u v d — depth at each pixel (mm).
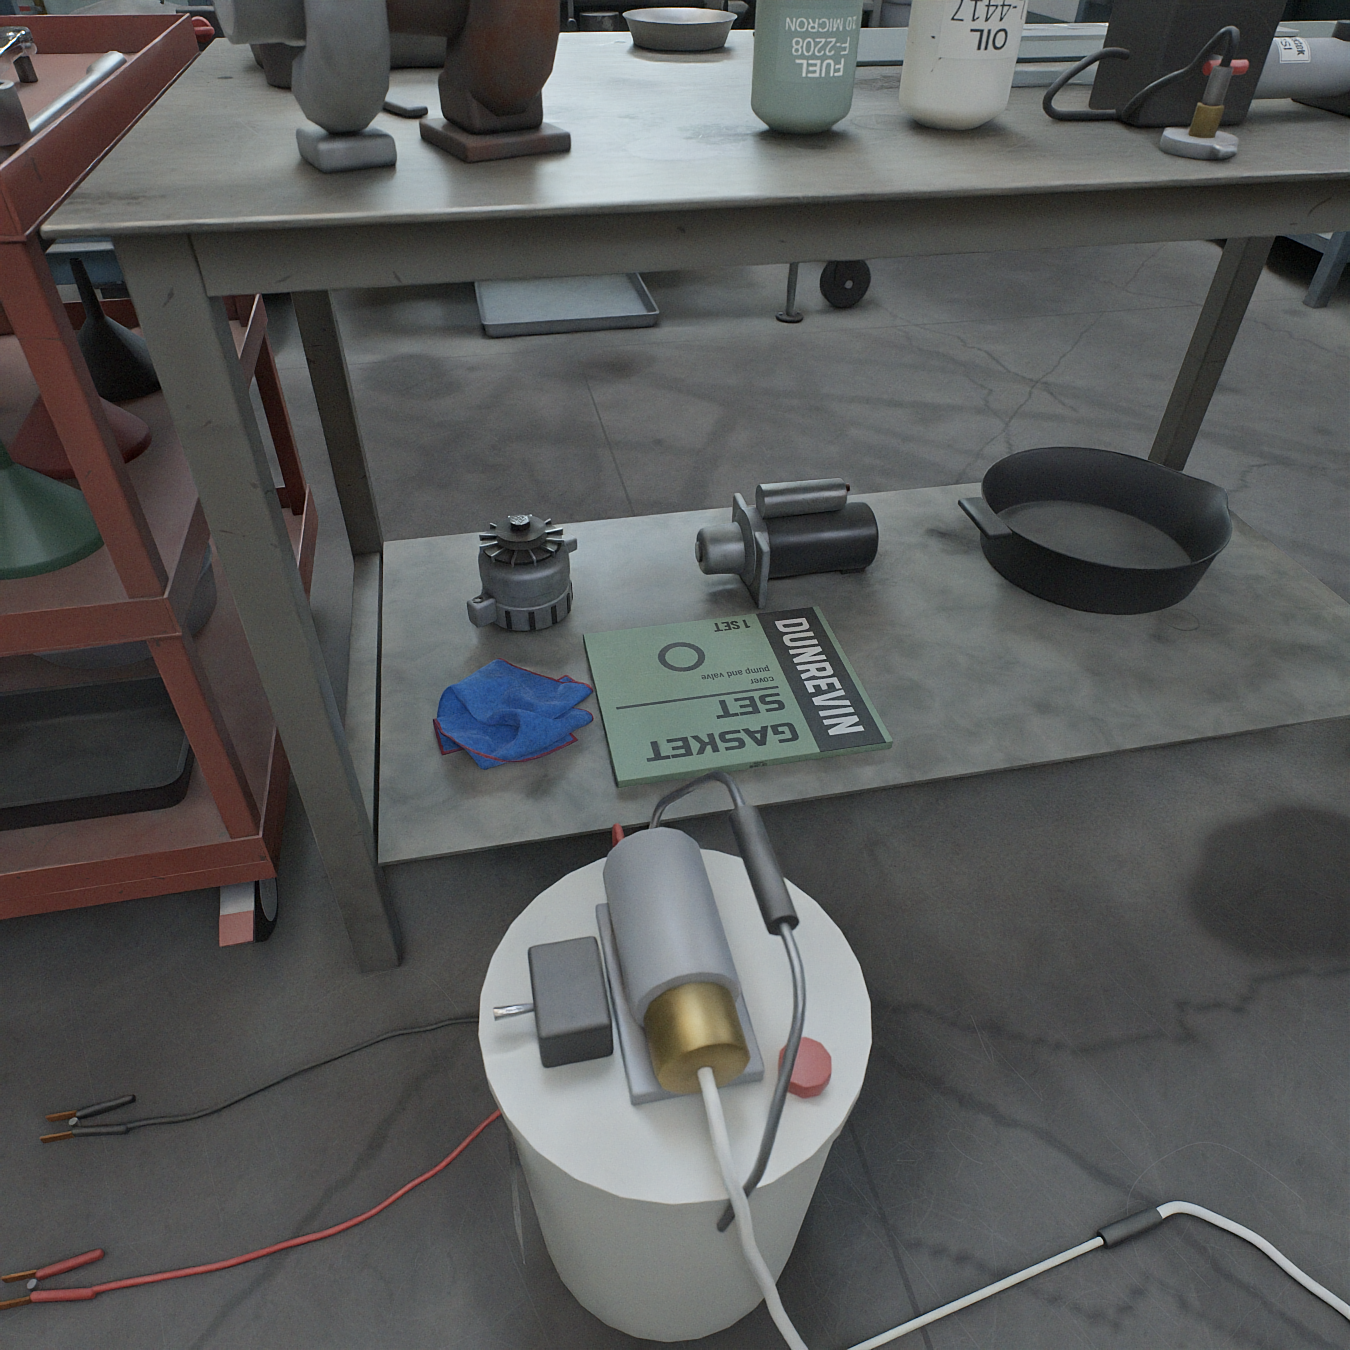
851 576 1563
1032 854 1364
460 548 1611
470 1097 1089
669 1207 659
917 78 827
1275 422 2418
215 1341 909
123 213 632
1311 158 789
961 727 1296
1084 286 3164
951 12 784
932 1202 1011
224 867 1080
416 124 843
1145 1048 1144
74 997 1177
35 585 933
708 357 2683
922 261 3337
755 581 1481
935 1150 1051
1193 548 1604
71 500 977
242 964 1215
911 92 837
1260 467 2239
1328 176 765
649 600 1506
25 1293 937
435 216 650
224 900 1144
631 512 2052
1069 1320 931
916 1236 986
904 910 1289
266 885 1204
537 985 725
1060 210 768
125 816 1134
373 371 2584
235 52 1120
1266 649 1432
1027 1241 983
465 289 3070
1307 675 1388
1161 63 834
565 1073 723
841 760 1247
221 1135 1054
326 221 638
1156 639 1447
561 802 1186
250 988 1189
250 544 806
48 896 1052
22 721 1241
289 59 936
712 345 2749
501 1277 953
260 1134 1055
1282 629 1470
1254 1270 966
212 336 697
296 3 641
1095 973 1220
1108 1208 1008
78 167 773
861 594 1526
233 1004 1173
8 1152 1037
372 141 715
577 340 2764
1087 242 790
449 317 2887
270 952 1228
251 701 1288
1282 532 2024
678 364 2644
